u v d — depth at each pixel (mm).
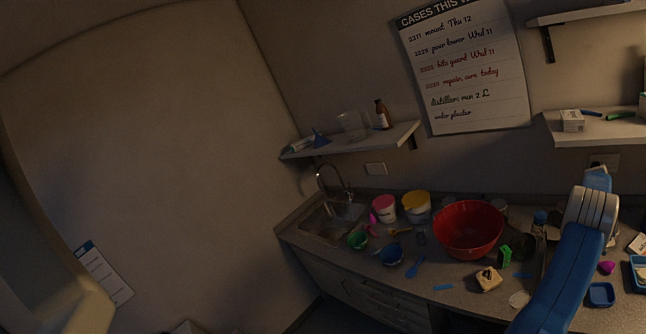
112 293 762
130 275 859
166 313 958
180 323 1003
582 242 163
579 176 507
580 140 329
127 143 907
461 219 823
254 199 1420
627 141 212
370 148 902
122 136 887
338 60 1074
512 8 443
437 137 936
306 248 1235
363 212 1333
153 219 991
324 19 975
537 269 483
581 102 411
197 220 1163
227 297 1238
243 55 1365
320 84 1257
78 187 710
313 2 949
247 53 1384
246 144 1392
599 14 159
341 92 1186
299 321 1599
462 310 540
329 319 1573
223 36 1259
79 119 709
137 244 914
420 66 802
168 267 1017
